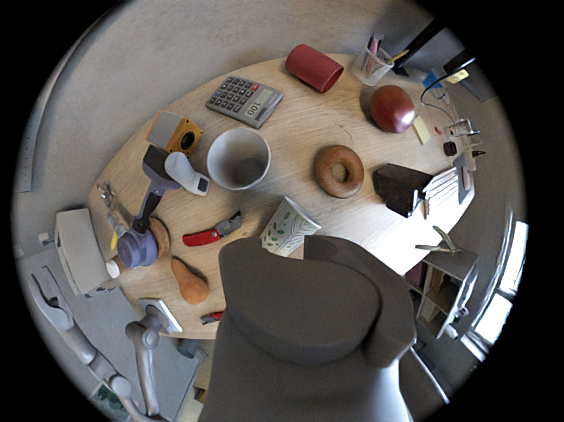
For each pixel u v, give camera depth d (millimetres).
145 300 320
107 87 90
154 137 198
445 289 521
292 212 208
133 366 424
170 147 201
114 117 176
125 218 296
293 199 276
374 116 211
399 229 275
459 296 283
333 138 256
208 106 242
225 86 231
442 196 236
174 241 296
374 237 280
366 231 279
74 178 188
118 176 280
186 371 905
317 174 245
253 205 279
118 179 281
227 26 115
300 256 290
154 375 535
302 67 184
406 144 245
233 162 240
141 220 209
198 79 242
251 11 87
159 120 193
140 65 107
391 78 213
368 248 284
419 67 174
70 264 170
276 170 269
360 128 249
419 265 789
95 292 528
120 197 288
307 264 57
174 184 217
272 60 231
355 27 113
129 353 495
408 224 272
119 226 230
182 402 472
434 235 272
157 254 269
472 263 268
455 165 227
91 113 104
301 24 133
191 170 189
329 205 275
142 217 210
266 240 231
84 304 356
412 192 166
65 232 177
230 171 236
